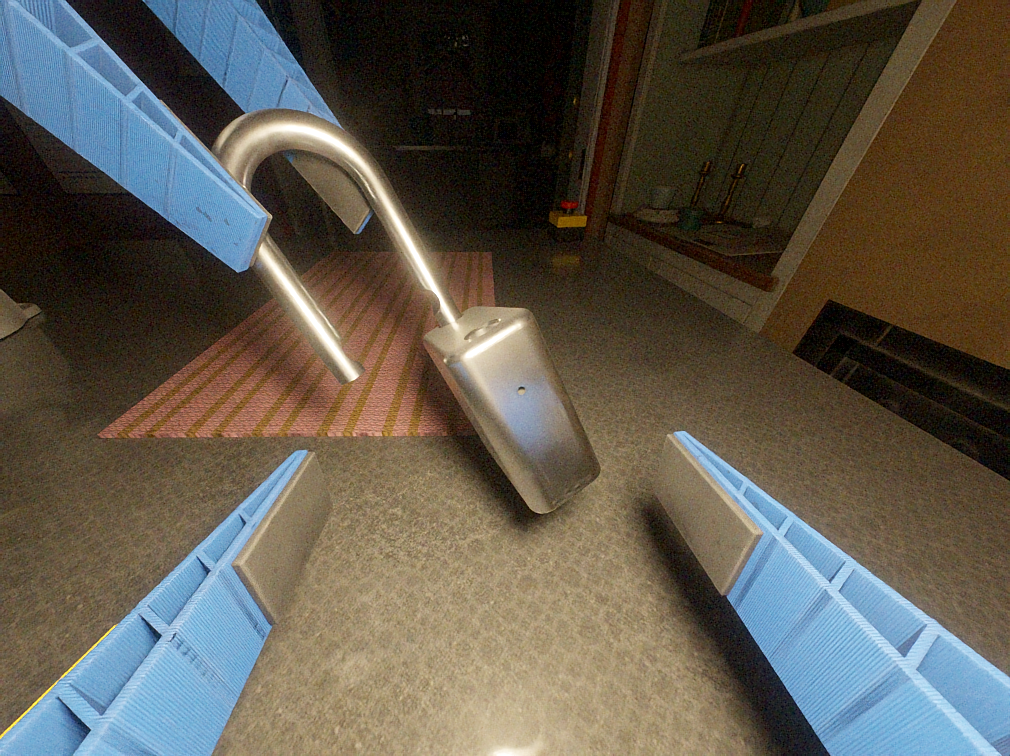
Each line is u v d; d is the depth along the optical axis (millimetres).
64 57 66
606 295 509
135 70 848
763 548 63
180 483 233
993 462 434
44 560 191
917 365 491
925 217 467
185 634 51
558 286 538
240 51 110
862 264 538
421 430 270
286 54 115
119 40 815
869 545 201
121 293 501
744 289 743
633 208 1224
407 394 307
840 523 212
